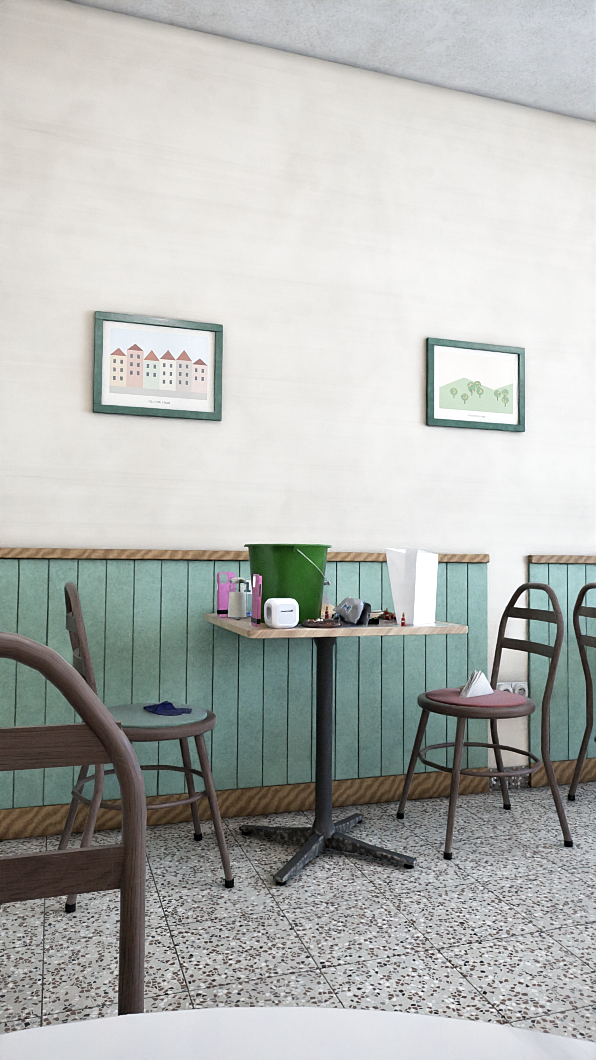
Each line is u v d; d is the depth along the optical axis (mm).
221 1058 281
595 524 3252
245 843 2451
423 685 2954
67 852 707
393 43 2838
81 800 2095
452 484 3042
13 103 2569
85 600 2569
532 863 2309
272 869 2247
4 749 712
